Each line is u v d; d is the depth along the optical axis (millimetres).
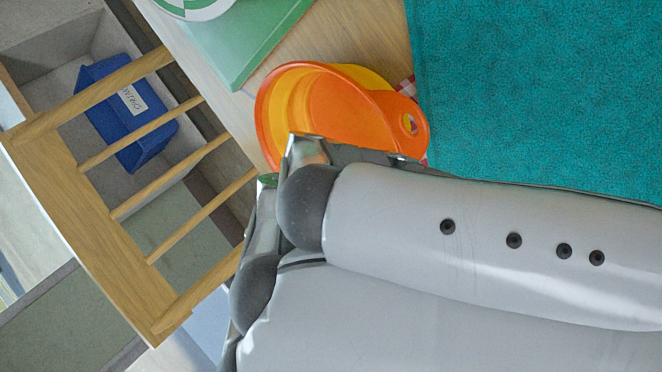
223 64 450
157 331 665
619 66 253
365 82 338
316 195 82
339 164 95
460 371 72
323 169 86
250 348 87
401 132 316
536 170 323
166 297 692
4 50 1410
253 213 141
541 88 290
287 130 410
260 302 88
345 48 367
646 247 67
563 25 260
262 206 133
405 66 345
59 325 1581
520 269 70
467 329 73
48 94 1781
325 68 319
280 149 415
